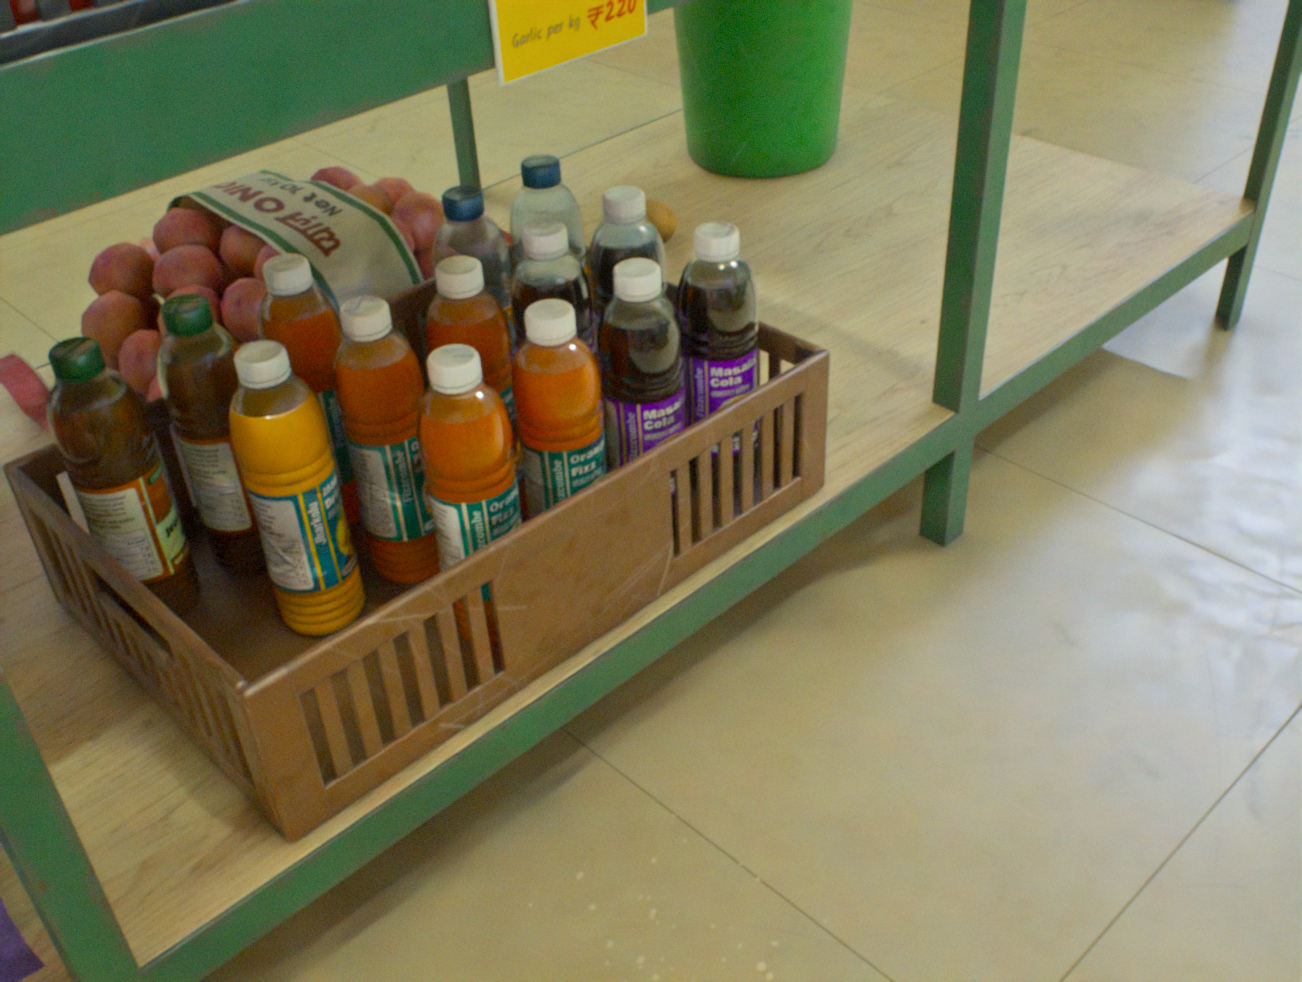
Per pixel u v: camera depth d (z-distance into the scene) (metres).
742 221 1.606
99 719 0.980
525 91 2.462
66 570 1.009
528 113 2.371
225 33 0.603
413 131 2.327
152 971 0.813
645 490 0.985
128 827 0.897
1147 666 1.200
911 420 1.246
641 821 1.085
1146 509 1.382
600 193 1.690
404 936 1.007
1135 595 1.277
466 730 0.954
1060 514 1.382
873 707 1.175
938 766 1.117
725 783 1.113
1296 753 1.111
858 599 1.290
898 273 1.481
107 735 0.966
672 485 1.073
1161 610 1.258
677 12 1.636
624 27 0.762
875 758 1.127
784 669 1.218
